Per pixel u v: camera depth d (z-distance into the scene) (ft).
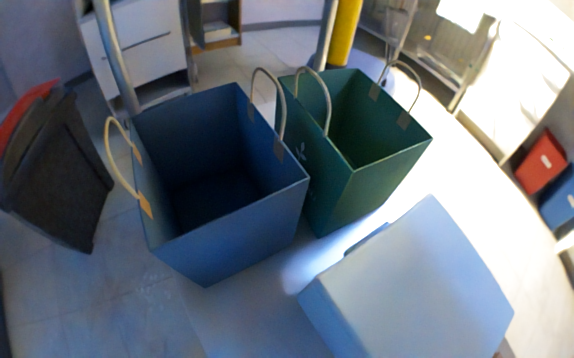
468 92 3.774
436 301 0.776
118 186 2.399
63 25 2.425
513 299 1.971
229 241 0.948
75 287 1.507
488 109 3.484
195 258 0.886
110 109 2.458
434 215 1.049
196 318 1.172
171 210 1.402
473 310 0.740
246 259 1.277
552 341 1.302
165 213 1.169
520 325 1.692
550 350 1.202
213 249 0.919
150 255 1.997
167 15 2.141
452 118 4.404
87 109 3.220
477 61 3.341
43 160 1.121
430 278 0.842
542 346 1.329
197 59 4.503
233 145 1.706
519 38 2.227
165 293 1.803
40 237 1.642
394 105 1.433
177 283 1.285
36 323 0.952
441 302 0.773
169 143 1.327
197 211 1.616
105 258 1.835
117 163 2.603
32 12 1.442
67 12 2.286
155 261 1.973
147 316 1.614
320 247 1.592
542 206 2.987
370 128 1.738
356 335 0.691
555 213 2.633
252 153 1.530
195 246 0.807
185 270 0.922
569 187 2.214
